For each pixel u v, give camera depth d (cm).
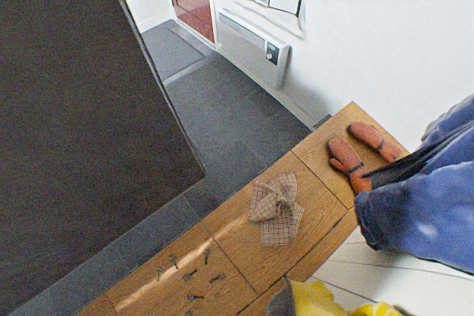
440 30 56.4
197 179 61.3
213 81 179.5
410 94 77.5
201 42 204.7
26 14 13.0
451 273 25.6
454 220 23.7
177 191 59.4
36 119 18.4
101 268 116.4
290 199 84.9
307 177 89.6
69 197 30.2
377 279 38.8
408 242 30.7
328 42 96.4
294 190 87.1
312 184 88.3
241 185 88.5
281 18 109.4
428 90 69.9
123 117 27.2
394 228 33.5
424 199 26.6
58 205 29.4
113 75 21.3
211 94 173.1
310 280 69.3
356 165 85.4
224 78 180.9
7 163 19.4
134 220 53.9
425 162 30.9
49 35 14.3
